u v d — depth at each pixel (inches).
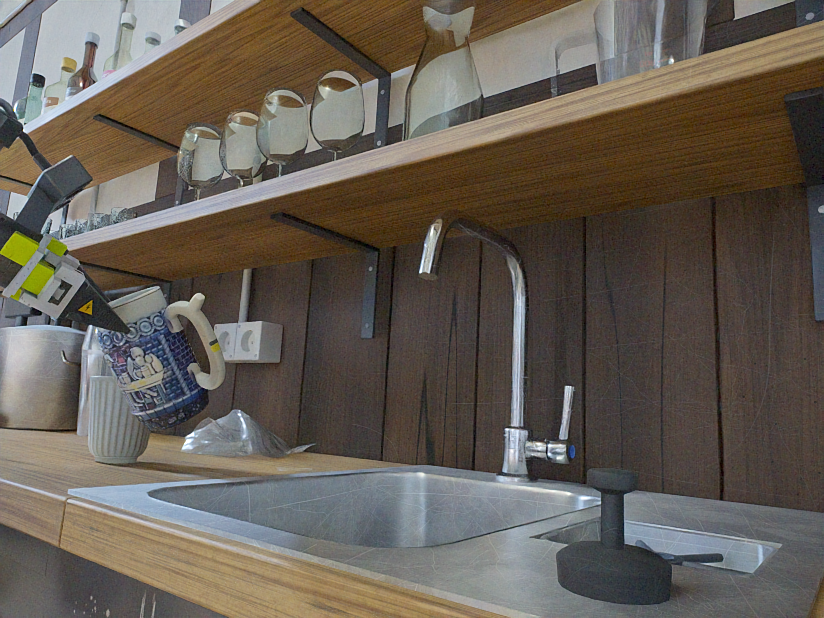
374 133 40.18
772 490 23.37
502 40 35.02
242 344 42.05
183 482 20.37
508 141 21.54
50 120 48.45
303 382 40.66
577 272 29.82
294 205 29.75
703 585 10.80
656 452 26.21
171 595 14.95
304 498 23.42
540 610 8.92
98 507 15.83
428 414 33.81
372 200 28.43
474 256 33.74
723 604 9.71
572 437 28.56
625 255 28.52
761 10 26.61
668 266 27.23
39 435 39.52
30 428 43.98
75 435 41.27
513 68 34.20
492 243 26.01
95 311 20.57
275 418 41.47
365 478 26.29
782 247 24.57
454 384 33.10
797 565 12.81
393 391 35.60
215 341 23.00
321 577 10.73
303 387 40.32
